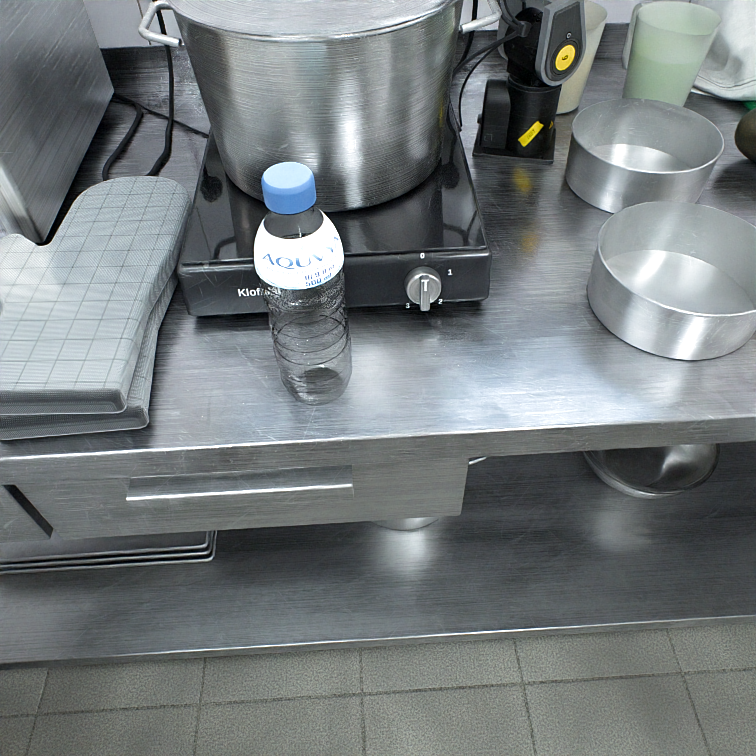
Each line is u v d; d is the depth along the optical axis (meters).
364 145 0.558
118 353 0.529
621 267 0.647
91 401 0.500
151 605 1.093
